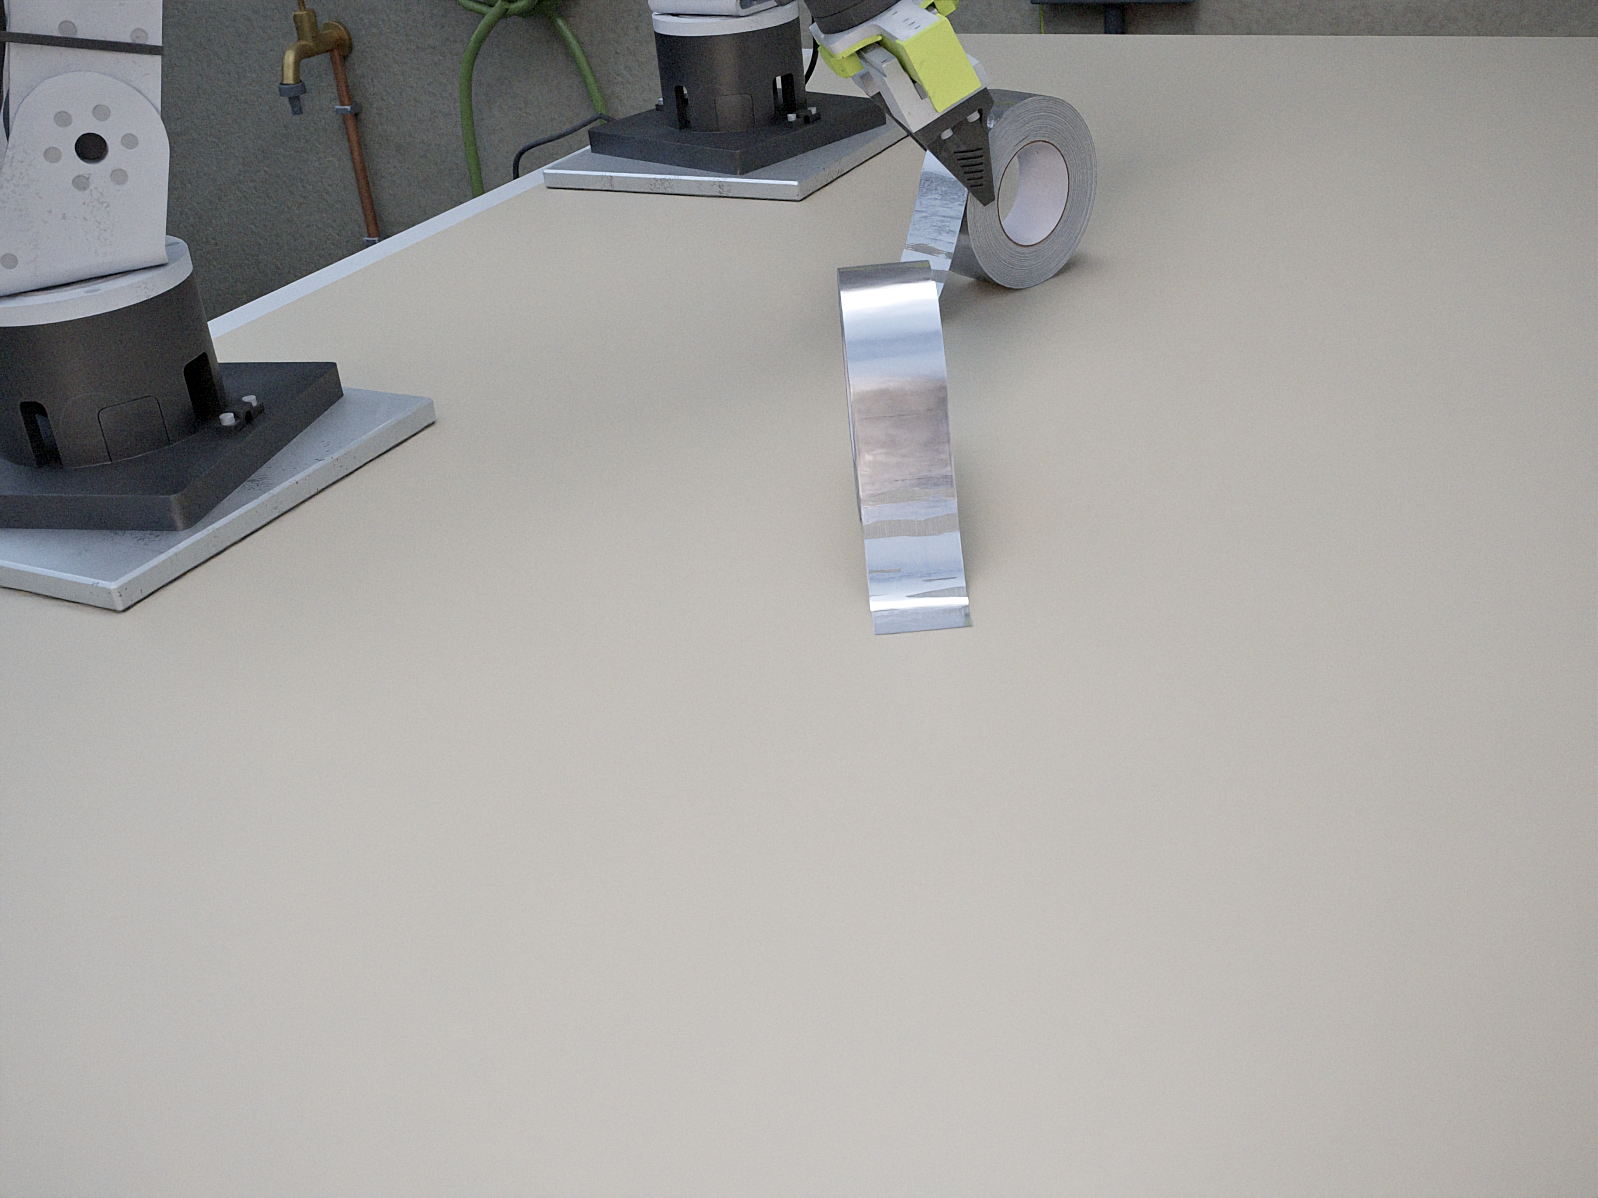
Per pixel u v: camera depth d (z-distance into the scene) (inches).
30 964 18.24
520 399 31.54
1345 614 22.19
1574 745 19.24
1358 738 19.73
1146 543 24.40
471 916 18.29
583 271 38.10
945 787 19.60
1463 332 30.34
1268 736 19.92
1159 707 20.66
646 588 24.54
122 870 19.60
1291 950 16.70
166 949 18.26
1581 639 21.16
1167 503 25.45
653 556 25.42
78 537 26.66
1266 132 43.28
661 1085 15.85
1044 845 18.49
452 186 102.35
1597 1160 14.15
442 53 98.32
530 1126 15.54
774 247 38.41
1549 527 23.76
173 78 108.44
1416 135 41.81
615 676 22.45
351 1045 16.69
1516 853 17.68
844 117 44.34
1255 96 46.64
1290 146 41.94
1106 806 19.01
